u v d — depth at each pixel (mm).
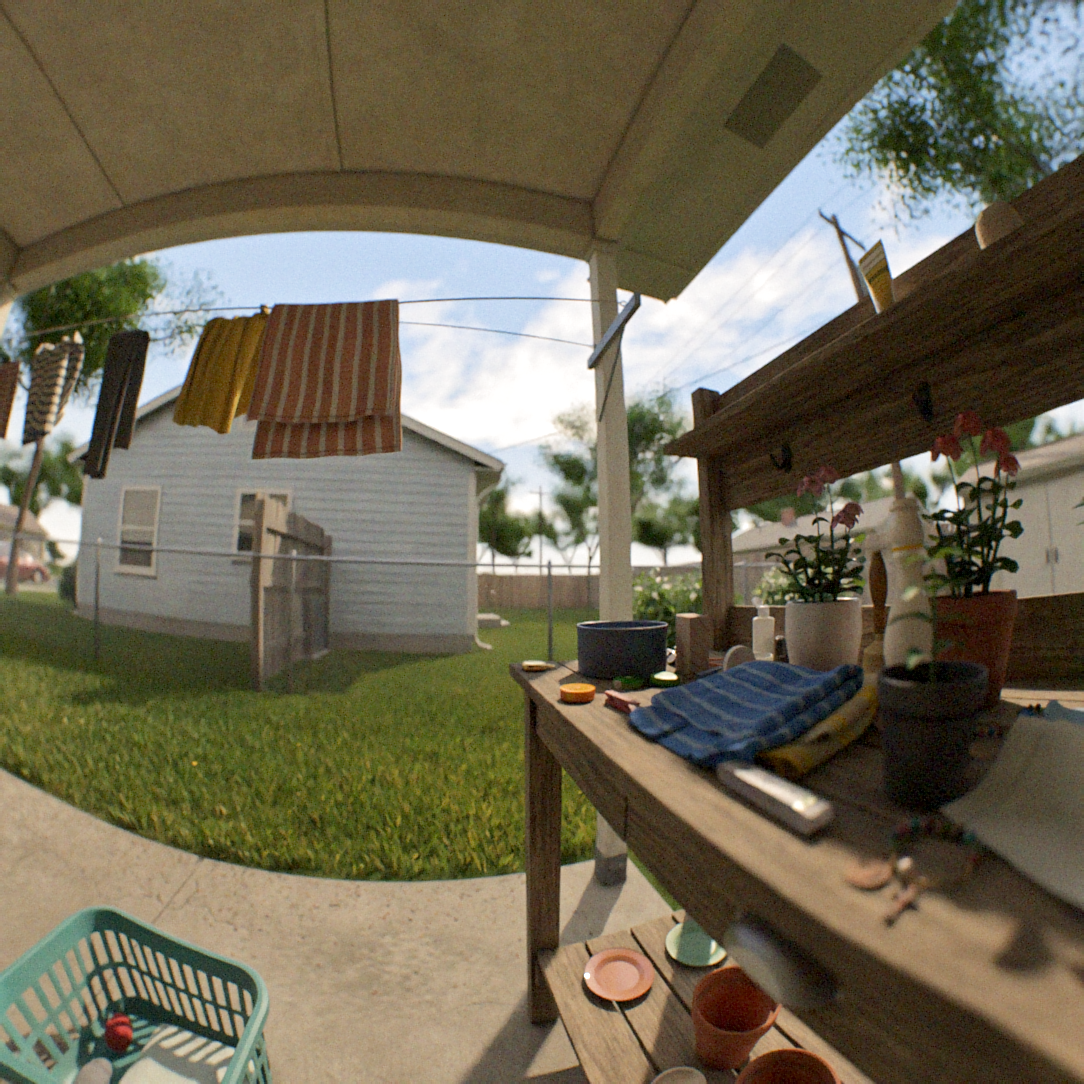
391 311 963
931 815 141
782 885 142
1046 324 205
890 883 111
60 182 622
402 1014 640
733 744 297
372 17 710
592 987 566
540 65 953
